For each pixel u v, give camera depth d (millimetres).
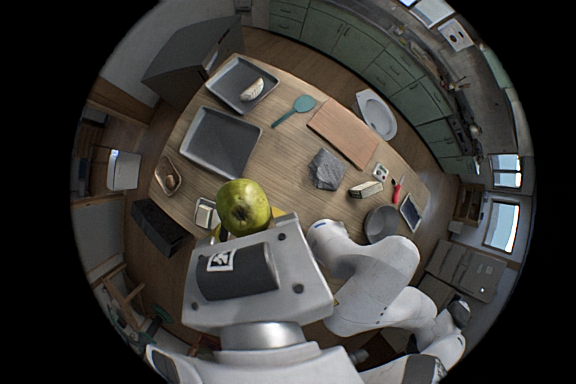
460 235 1813
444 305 1105
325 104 509
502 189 815
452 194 2017
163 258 1125
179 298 1165
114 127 721
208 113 443
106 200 518
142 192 1035
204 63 468
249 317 52
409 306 182
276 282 67
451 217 2069
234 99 459
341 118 524
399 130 1598
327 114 513
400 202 628
